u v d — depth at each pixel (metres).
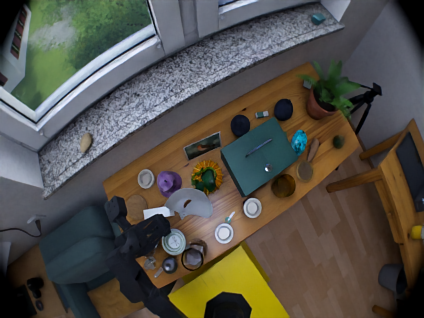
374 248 1.424
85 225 0.820
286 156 0.769
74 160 0.592
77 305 0.847
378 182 0.926
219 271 0.820
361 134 1.580
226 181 0.842
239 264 0.825
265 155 0.771
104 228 0.863
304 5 0.738
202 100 0.772
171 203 0.734
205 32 0.623
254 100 0.917
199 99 0.753
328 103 0.784
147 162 0.861
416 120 0.906
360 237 1.457
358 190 1.549
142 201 0.821
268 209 0.816
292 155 0.770
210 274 0.817
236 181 0.772
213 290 0.801
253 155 0.771
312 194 1.553
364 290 1.338
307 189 0.830
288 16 0.715
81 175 0.688
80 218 0.827
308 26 0.706
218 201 0.825
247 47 0.673
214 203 0.824
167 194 0.810
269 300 0.784
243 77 0.785
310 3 0.740
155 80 0.647
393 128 1.168
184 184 0.841
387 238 1.434
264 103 0.914
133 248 0.385
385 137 1.291
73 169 0.586
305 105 0.913
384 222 1.472
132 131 0.611
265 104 0.913
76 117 0.619
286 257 1.453
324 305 1.340
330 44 0.916
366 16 0.780
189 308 0.782
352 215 1.504
